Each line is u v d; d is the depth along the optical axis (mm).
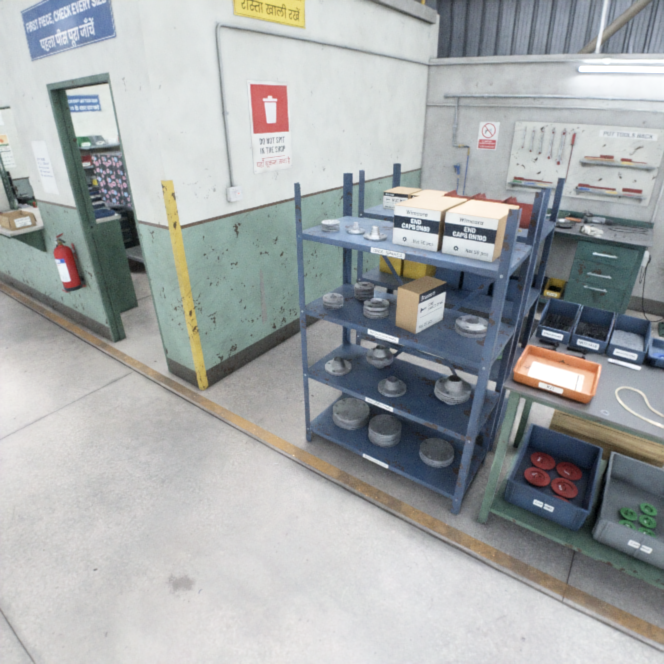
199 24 2272
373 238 1857
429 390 2223
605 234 3679
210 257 2826
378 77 3827
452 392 2052
